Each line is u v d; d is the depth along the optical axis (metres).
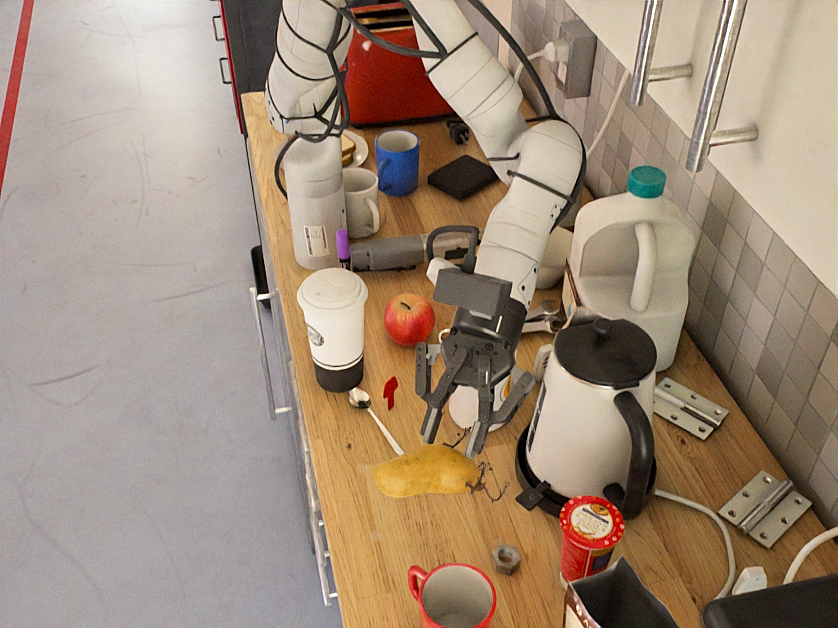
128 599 2.091
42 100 3.877
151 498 2.304
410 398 1.283
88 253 3.075
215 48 4.263
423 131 1.847
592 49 1.591
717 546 1.099
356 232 1.559
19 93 3.921
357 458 1.201
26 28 4.409
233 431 2.471
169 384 2.607
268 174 1.727
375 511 1.137
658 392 1.276
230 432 2.468
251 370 2.648
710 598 1.047
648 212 1.187
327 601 1.636
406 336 1.330
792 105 0.548
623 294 1.250
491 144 1.009
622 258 1.240
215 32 3.227
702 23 0.633
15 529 2.239
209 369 2.652
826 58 0.513
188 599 2.089
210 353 2.703
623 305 1.241
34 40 4.312
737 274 1.246
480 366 0.949
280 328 1.661
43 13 4.542
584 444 1.055
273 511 2.271
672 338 1.276
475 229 0.880
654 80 0.651
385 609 1.035
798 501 1.149
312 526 1.758
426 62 0.969
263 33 3.082
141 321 2.813
